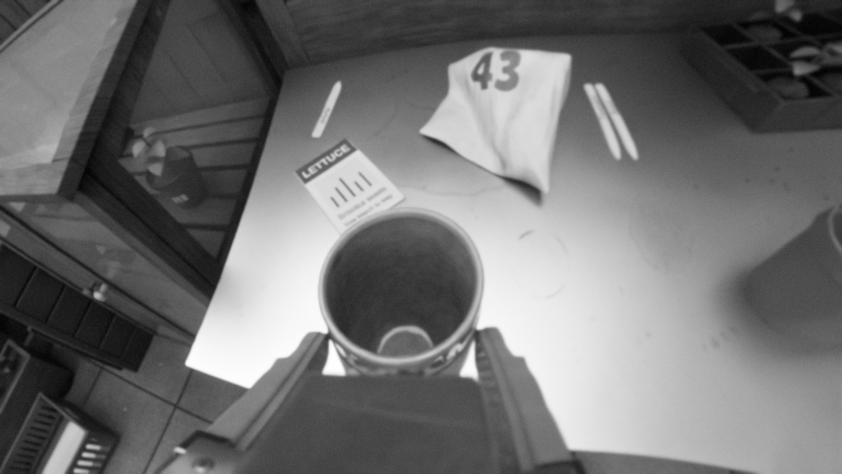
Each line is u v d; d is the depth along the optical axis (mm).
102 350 1270
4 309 1012
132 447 1180
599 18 143
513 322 175
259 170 477
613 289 102
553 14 202
